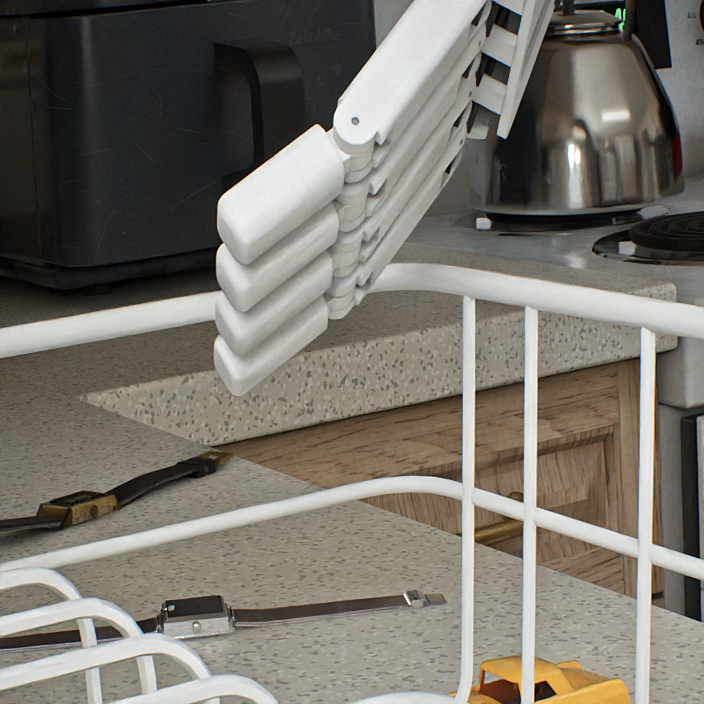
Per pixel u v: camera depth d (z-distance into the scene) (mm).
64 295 1627
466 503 594
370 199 514
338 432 1362
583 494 1470
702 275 1551
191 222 1571
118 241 1542
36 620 416
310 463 1353
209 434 1286
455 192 2019
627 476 1487
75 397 1242
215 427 1288
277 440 1340
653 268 1599
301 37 1604
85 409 1200
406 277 606
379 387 1345
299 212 483
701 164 2172
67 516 946
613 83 1813
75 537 931
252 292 497
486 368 1386
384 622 781
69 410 1201
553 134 1802
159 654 398
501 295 571
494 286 573
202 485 1006
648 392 521
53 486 1027
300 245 499
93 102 1524
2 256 1667
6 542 932
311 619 789
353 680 721
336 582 835
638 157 1808
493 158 1836
